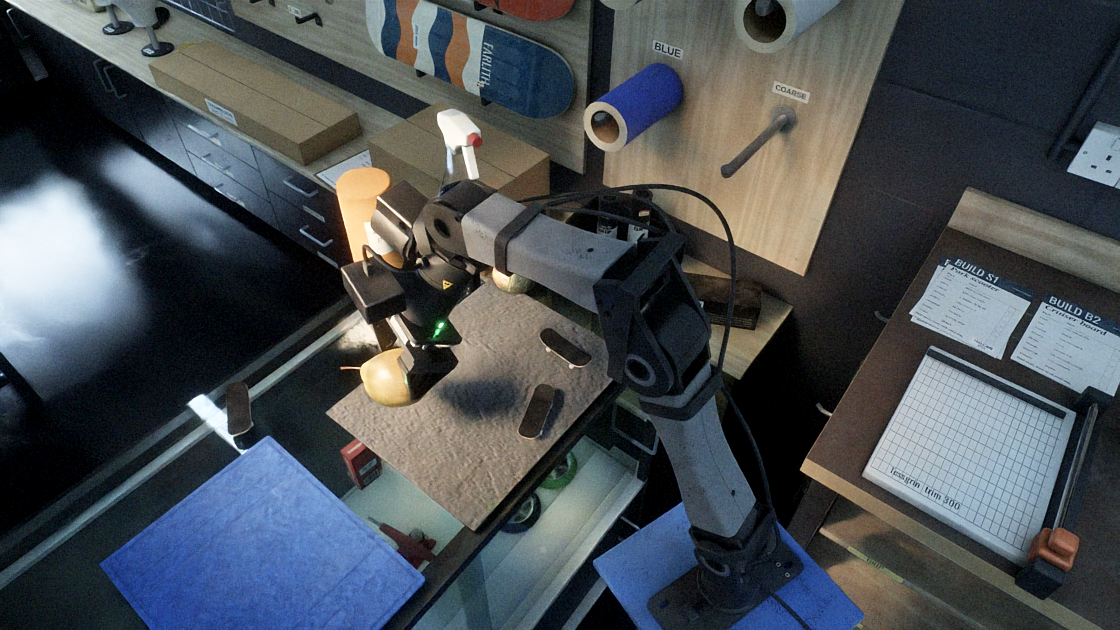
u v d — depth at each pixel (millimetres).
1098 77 1116
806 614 820
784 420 2071
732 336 1728
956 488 977
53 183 2970
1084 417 1064
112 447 2066
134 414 2149
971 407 1074
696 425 670
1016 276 1307
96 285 2541
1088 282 1297
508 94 1901
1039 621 1062
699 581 829
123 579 842
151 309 2460
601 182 1992
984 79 1237
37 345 2340
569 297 649
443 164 1802
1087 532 952
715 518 714
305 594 831
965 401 1082
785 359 1931
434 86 2191
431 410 1019
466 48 1925
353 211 1017
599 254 629
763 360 1798
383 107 2468
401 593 833
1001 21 1172
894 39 1293
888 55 1315
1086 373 1144
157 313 2447
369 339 1117
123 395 2199
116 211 2841
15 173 3018
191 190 2944
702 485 697
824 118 1444
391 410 1018
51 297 2497
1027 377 1139
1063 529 871
